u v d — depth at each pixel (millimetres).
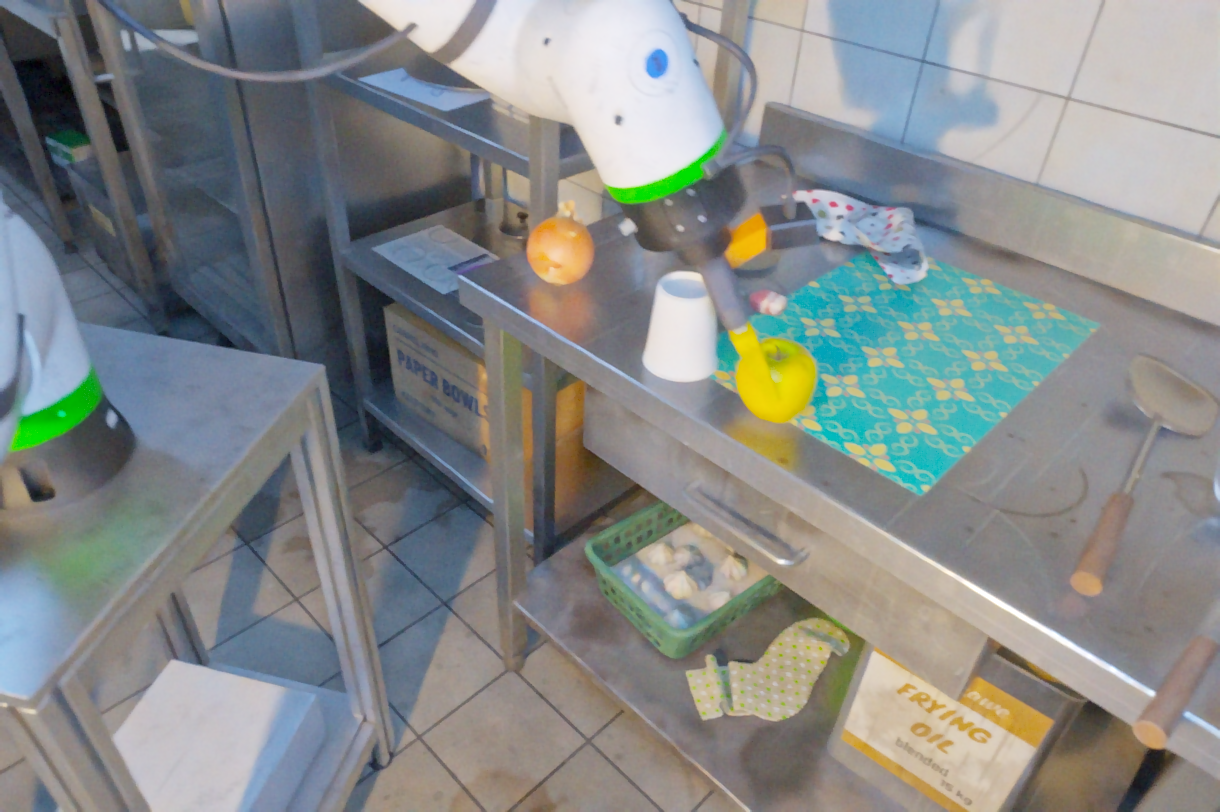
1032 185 1126
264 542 1753
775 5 1301
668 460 948
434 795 1345
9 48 2384
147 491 768
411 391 1824
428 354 1707
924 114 1206
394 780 1361
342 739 1253
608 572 1335
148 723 1150
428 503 1864
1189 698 586
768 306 994
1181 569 707
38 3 1836
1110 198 1081
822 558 837
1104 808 1167
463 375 1651
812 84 1311
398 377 1835
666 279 881
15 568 691
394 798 1338
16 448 708
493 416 1190
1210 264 1007
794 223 705
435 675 1519
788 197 702
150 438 826
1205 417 874
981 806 1063
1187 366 956
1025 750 977
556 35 611
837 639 1368
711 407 856
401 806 1329
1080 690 651
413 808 1327
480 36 663
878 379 907
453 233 1759
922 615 774
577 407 1800
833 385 894
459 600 1655
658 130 616
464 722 1448
